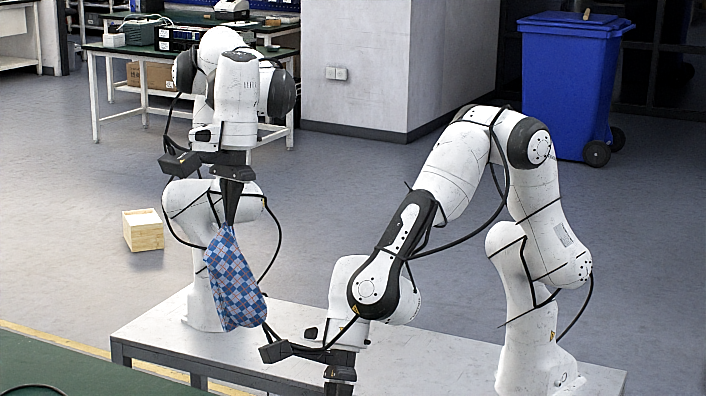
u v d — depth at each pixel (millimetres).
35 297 4425
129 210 5664
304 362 2260
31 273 4703
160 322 2459
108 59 8423
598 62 6523
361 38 7223
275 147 7134
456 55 7947
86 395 2005
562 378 2128
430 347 2346
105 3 12497
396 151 7075
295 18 7954
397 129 7283
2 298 4407
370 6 7117
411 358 2288
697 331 4180
